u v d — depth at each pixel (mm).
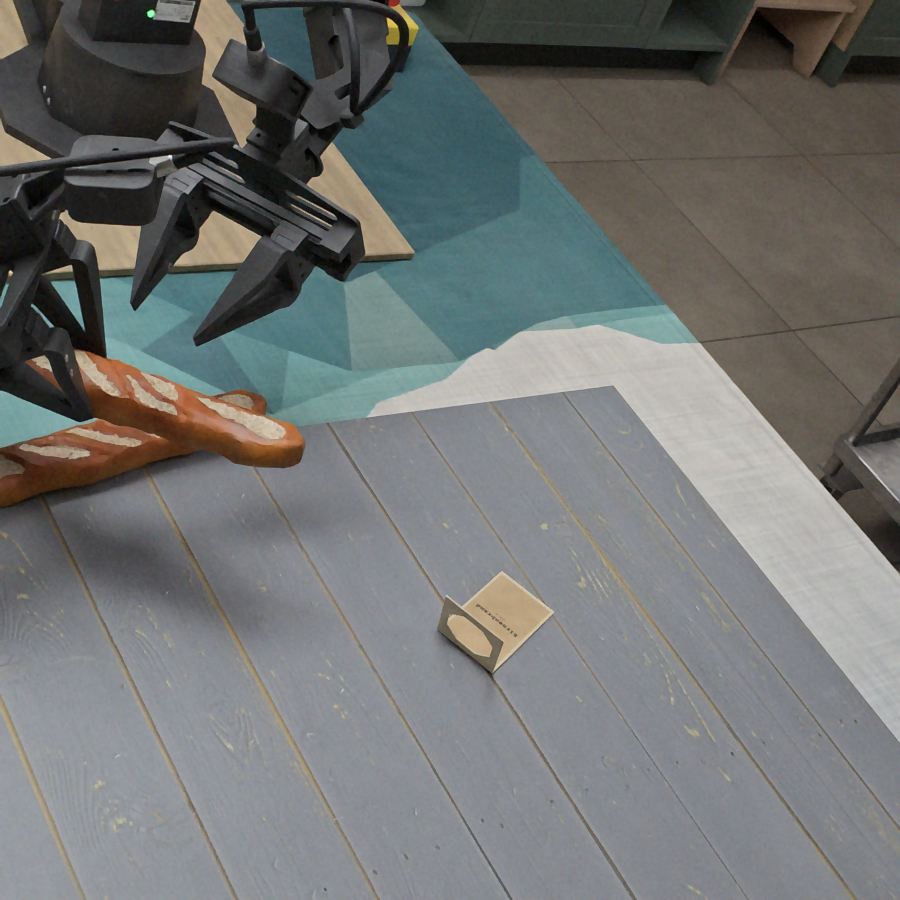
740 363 3035
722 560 1187
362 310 1261
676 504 1218
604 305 1402
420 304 1298
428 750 946
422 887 872
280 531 1038
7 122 1244
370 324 1251
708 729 1046
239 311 949
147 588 960
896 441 2679
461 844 903
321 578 1020
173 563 982
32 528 962
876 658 1171
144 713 890
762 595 1173
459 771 942
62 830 817
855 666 1155
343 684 960
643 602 1118
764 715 1076
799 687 1111
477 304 1329
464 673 1003
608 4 3575
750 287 3274
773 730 1069
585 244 1470
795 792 1032
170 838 836
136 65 1237
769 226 3515
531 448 1203
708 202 3493
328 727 931
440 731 960
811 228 3585
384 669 981
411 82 1584
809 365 3125
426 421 1181
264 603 985
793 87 4175
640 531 1177
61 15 1251
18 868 792
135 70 1231
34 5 1390
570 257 1442
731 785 1016
